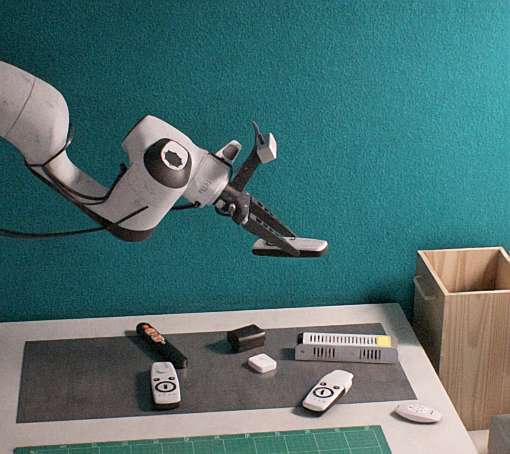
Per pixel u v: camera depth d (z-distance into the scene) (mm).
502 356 2264
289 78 2258
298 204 2359
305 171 2334
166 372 2101
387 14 2234
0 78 1837
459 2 2242
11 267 2334
